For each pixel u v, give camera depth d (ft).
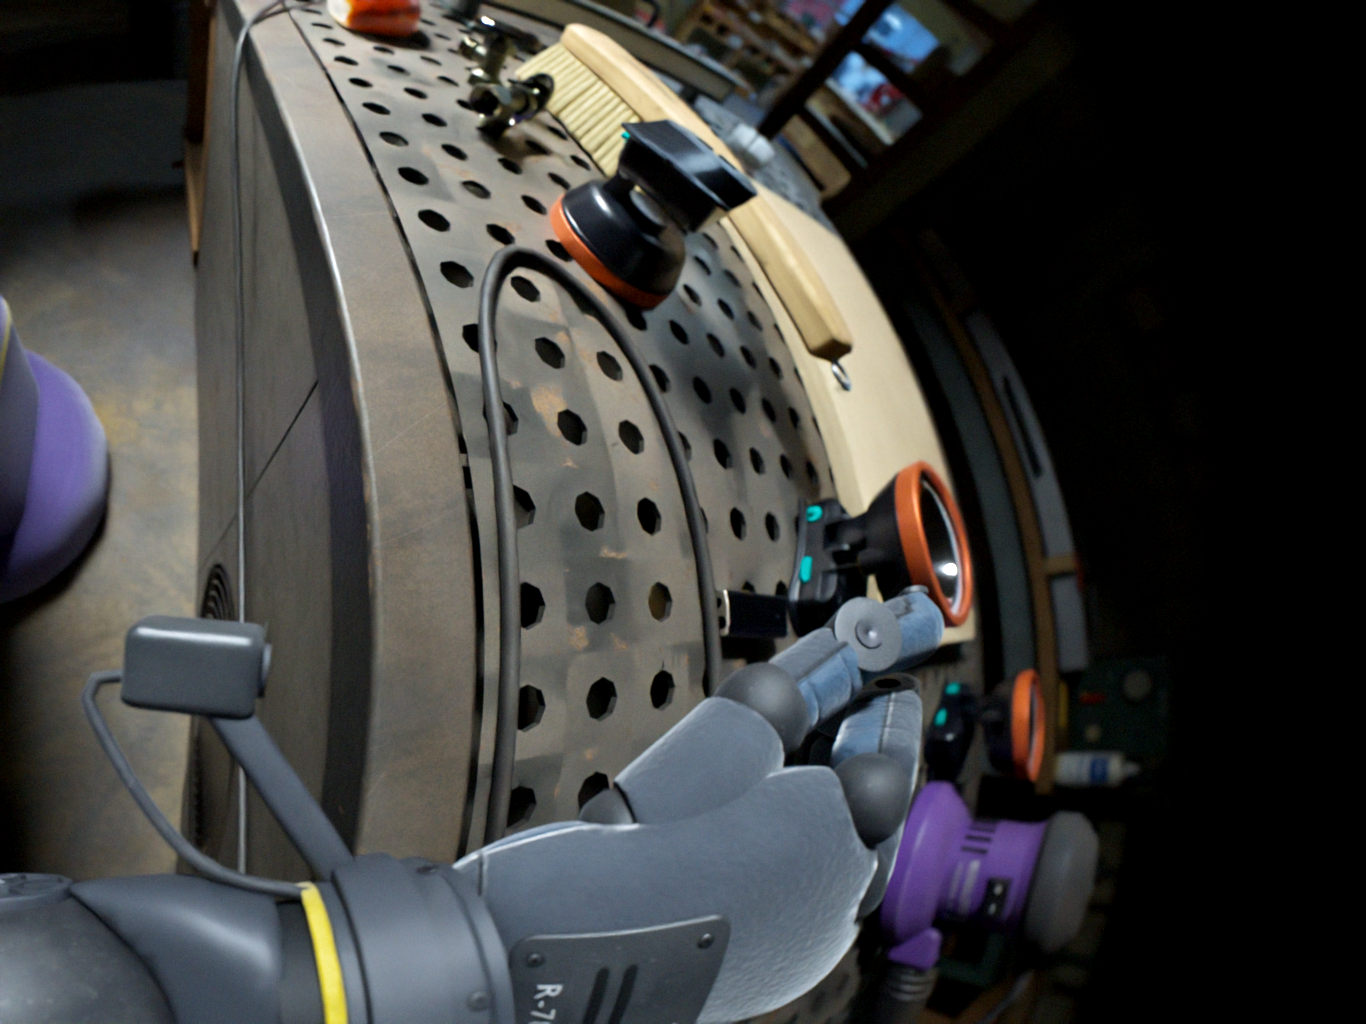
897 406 0.400
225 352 1.879
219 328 2.037
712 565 0.485
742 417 0.529
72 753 3.160
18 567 2.959
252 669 0.306
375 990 0.167
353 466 0.616
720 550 0.488
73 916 0.273
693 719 0.195
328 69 0.807
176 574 3.383
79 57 5.151
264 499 1.212
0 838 3.051
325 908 0.236
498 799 0.446
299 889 0.266
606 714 0.473
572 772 0.456
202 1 2.356
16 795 3.119
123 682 0.332
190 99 3.304
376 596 0.543
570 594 0.512
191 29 2.618
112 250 4.090
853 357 0.452
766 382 0.536
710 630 0.449
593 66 0.559
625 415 0.558
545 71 0.694
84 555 3.468
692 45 5.700
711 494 0.510
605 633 0.493
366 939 0.194
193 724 2.132
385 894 0.220
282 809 0.288
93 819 3.039
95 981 0.224
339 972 0.189
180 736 3.129
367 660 0.539
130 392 3.728
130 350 3.816
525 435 0.568
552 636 0.504
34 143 4.613
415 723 0.500
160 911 0.257
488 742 0.484
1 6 5.112
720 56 5.287
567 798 0.448
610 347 0.587
